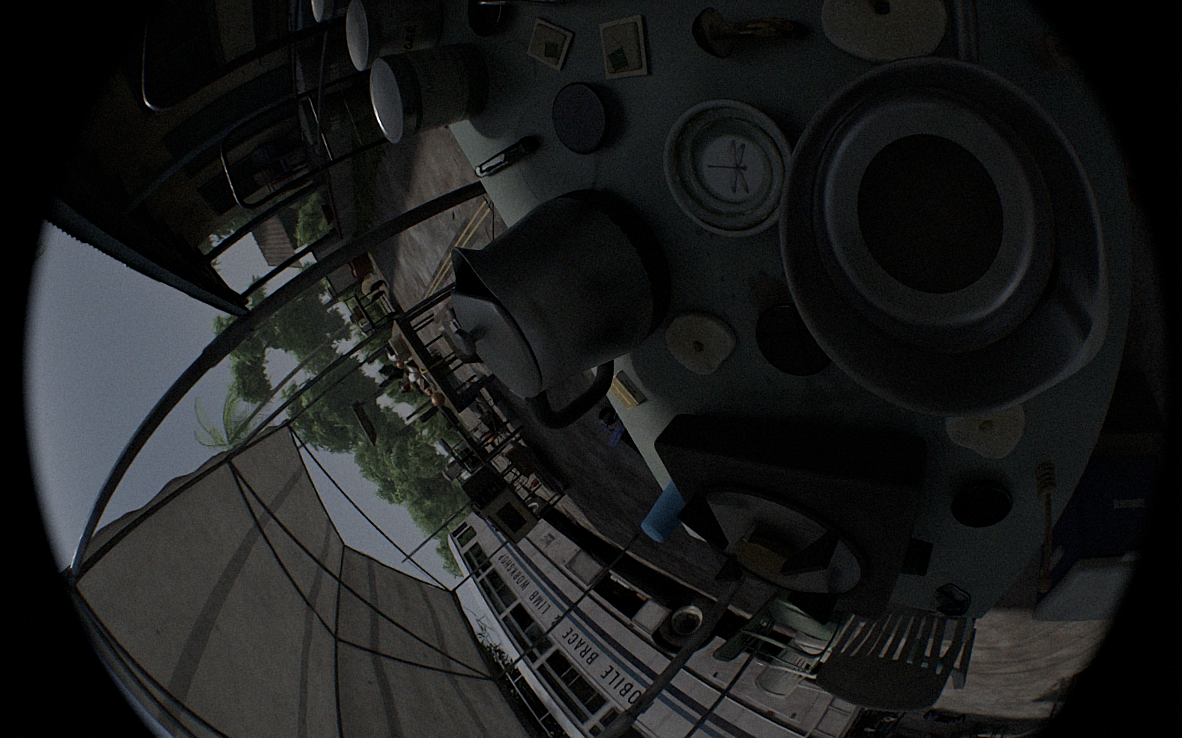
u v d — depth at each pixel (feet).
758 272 0.780
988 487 0.462
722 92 0.539
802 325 0.725
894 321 0.547
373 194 10.908
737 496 0.997
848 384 0.758
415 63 0.697
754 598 8.947
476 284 1.017
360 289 32.828
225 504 4.091
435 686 6.755
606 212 0.854
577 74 0.714
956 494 0.596
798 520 0.842
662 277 0.932
